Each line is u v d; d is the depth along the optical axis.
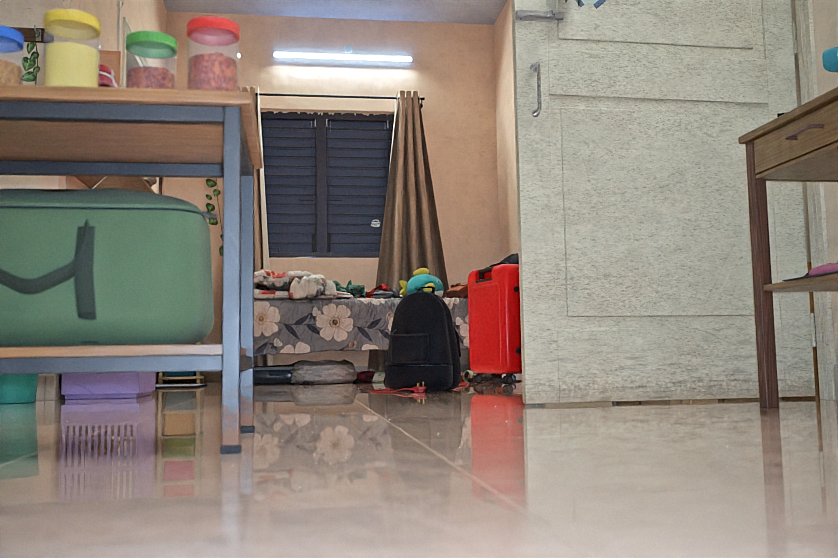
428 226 6.323
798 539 0.611
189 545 0.625
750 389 2.499
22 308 1.304
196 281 1.386
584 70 2.508
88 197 1.375
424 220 6.324
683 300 2.493
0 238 1.318
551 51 2.495
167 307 1.340
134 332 1.338
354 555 0.584
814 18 2.547
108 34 4.401
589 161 2.484
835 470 0.969
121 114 1.287
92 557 0.591
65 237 1.332
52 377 3.383
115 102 1.284
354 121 6.604
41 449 1.373
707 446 1.249
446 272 6.470
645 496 0.811
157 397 3.496
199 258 1.399
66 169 1.646
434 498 0.820
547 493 0.839
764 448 1.210
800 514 0.707
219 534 0.664
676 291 2.492
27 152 1.574
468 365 6.412
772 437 1.369
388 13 6.474
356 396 3.261
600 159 2.491
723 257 2.530
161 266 1.348
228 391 1.267
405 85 6.572
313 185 6.470
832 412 1.929
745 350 2.509
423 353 3.724
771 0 2.643
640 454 1.161
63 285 1.319
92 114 1.281
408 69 6.589
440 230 6.497
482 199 6.568
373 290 6.029
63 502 0.833
